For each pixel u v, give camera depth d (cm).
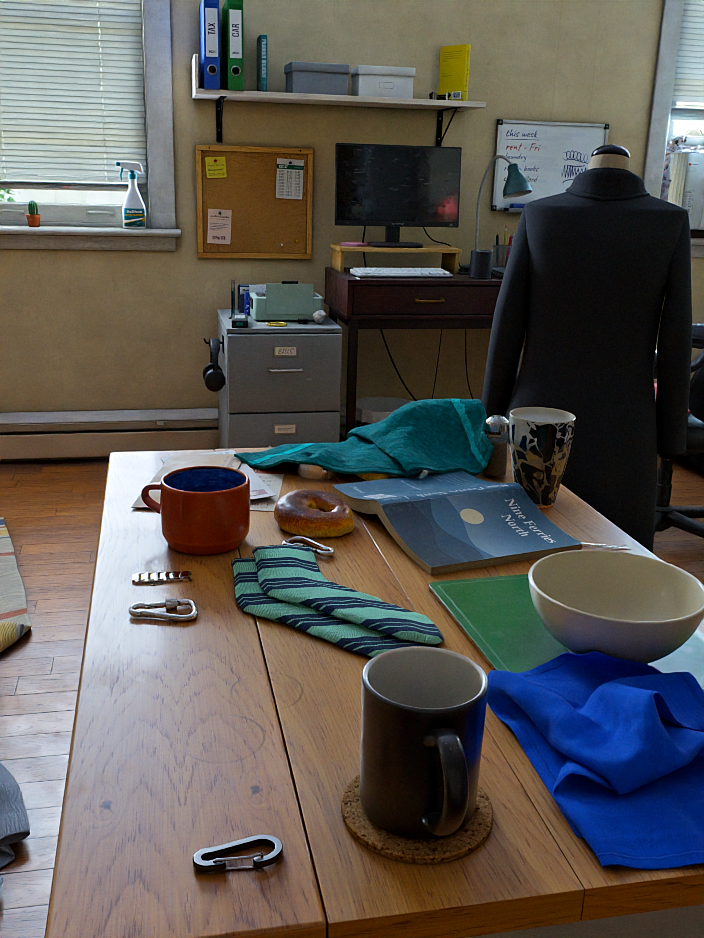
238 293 360.6
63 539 298.6
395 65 359.8
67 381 370.5
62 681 216.2
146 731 69.6
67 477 358.3
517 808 62.3
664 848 58.3
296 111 357.6
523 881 55.8
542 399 231.0
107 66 341.8
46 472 363.4
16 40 333.7
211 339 334.6
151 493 119.4
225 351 328.7
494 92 370.4
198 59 345.2
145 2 334.9
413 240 381.6
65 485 349.2
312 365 329.3
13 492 340.1
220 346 352.7
